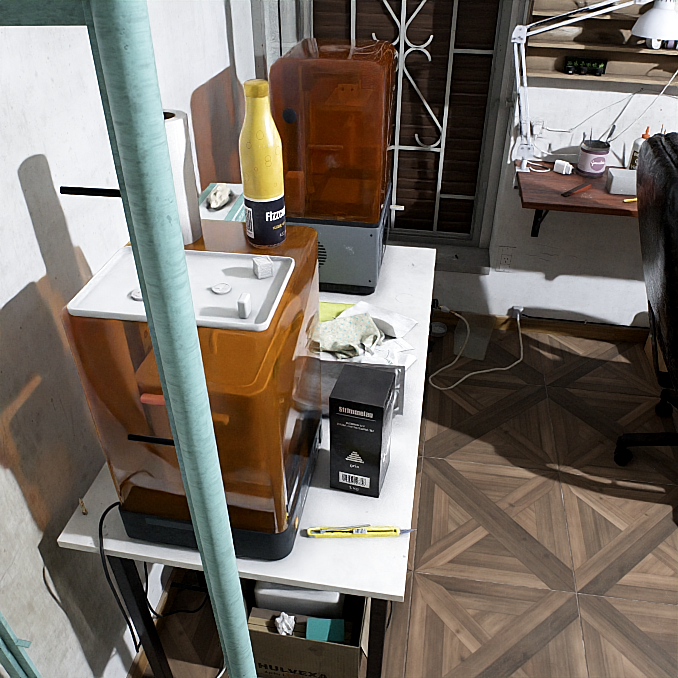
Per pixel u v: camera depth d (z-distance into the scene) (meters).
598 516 1.984
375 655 1.237
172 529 1.017
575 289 2.683
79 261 1.130
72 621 1.219
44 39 0.956
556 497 2.050
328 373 1.415
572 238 2.549
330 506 1.123
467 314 2.838
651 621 1.684
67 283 1.099
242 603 0.708
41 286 1.024
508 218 2.547
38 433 1.054
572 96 2.229
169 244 0.425
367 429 1.044
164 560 1.033
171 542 1.040
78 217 1.111
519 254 2.632
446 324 2.886
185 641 1.646
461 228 2.855
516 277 2.698
